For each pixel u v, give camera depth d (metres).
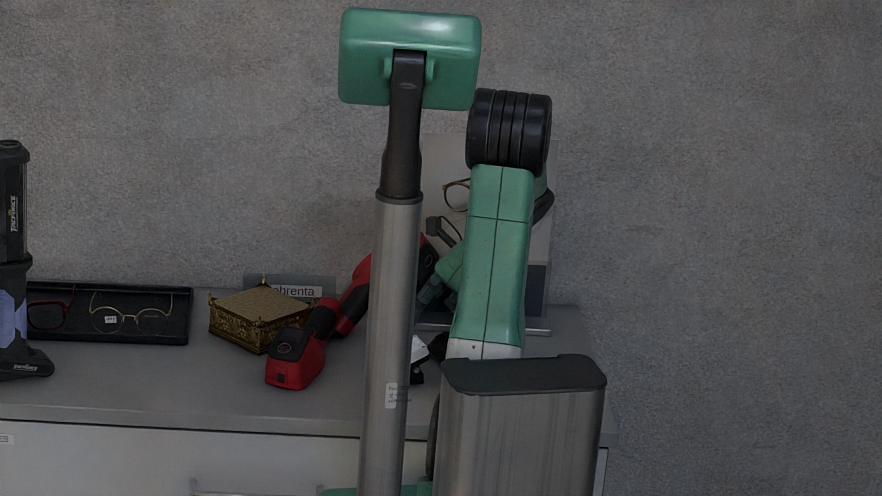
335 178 2.776
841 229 2.854
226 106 2.724
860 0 2.715
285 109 2.731
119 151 2.741
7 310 2.406
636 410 2.954
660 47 2.726
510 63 2.723
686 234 2.843
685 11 2.707
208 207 2.782
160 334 2.626
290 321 2.620
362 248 2.822
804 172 2.815
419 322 2.727
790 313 2.904
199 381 2.493
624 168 2.796
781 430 2.984
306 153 2.759
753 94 2.762
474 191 2.057
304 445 2.431
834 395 2.965
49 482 2.432
